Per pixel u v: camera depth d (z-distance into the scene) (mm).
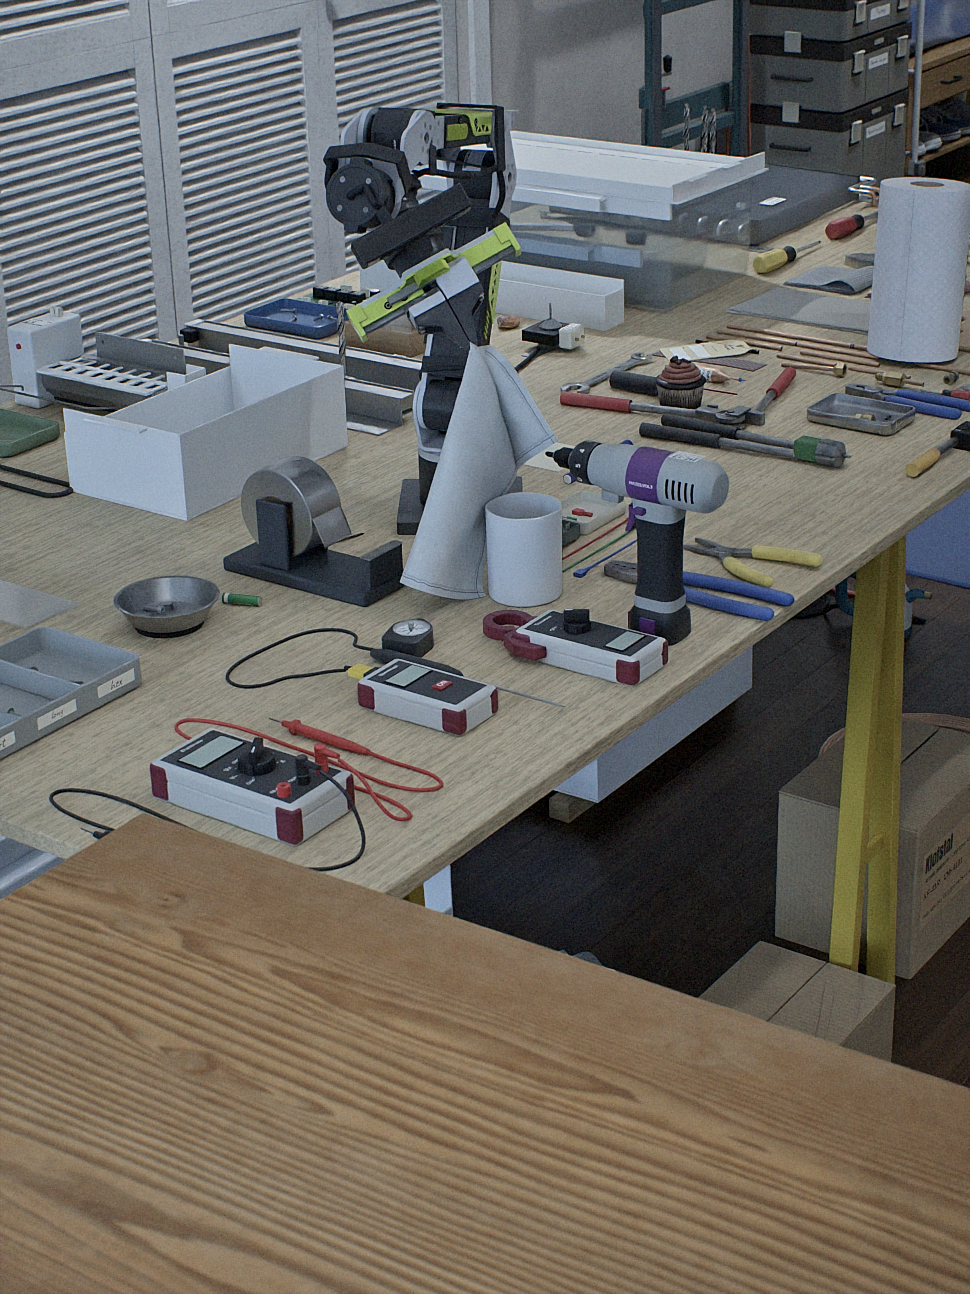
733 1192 1173
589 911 3308
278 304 3366
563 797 3560
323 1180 1193
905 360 3026
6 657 2221
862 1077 1262
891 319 3019
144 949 1409
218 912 1447
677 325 3250
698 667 2192
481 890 3372
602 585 2385
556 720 2096
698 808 3583
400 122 2259
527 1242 1142
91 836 1920
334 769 1937
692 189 3247
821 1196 1168
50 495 2674
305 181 5273
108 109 4692
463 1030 1317
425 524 2288
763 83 6467
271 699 2155
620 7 6129
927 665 4042
